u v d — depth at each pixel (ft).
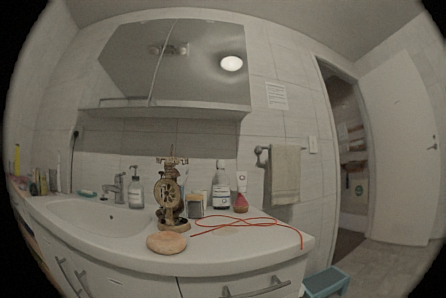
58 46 1.148
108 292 0.323
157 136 2.102
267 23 3.467
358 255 2.469
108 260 0.435
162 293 0.504
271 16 3.342
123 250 0.533
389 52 2.565
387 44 2.499
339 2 2.095
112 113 1.776
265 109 2.693
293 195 2.138
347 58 4.516
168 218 1.051
